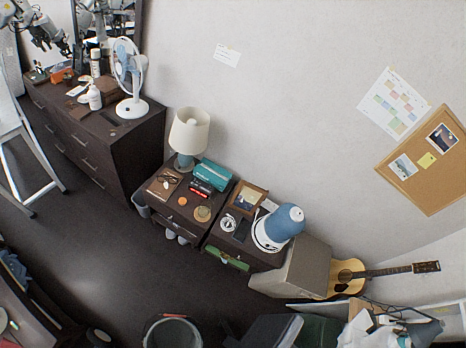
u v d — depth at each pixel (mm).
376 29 416
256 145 989
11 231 810
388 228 945
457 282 545
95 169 975
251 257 916
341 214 1051
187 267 1242
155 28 723
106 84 848
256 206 981
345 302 776
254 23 580
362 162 772
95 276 950
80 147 939
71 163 1355
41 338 390
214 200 1024
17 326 358
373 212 925
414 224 827
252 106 843
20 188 1006
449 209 647
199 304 1099
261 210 1091
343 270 1134
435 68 382
